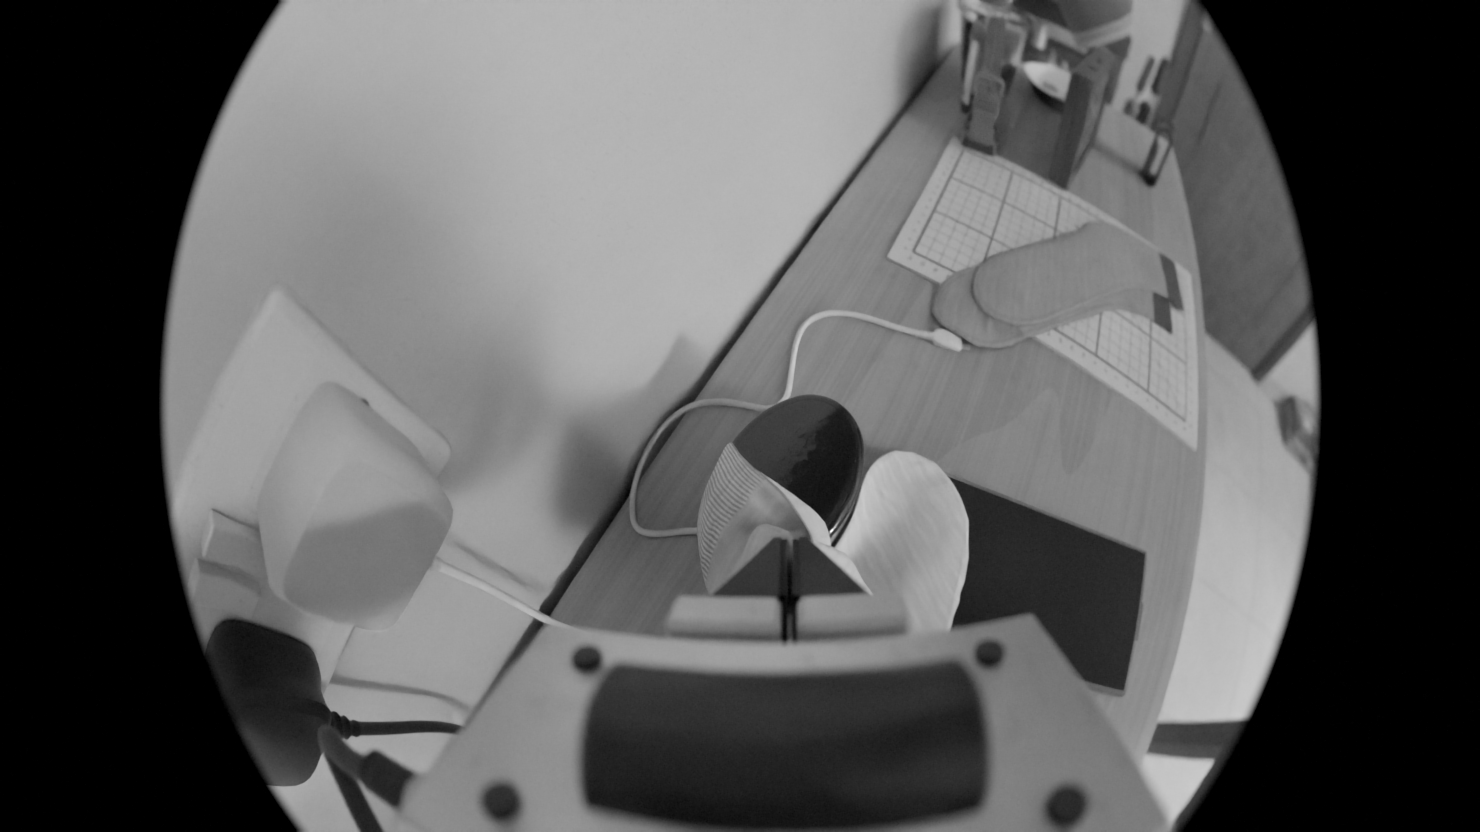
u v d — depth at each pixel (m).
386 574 0.088
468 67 0.090
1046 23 0.773
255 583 0.068
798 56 0.217
